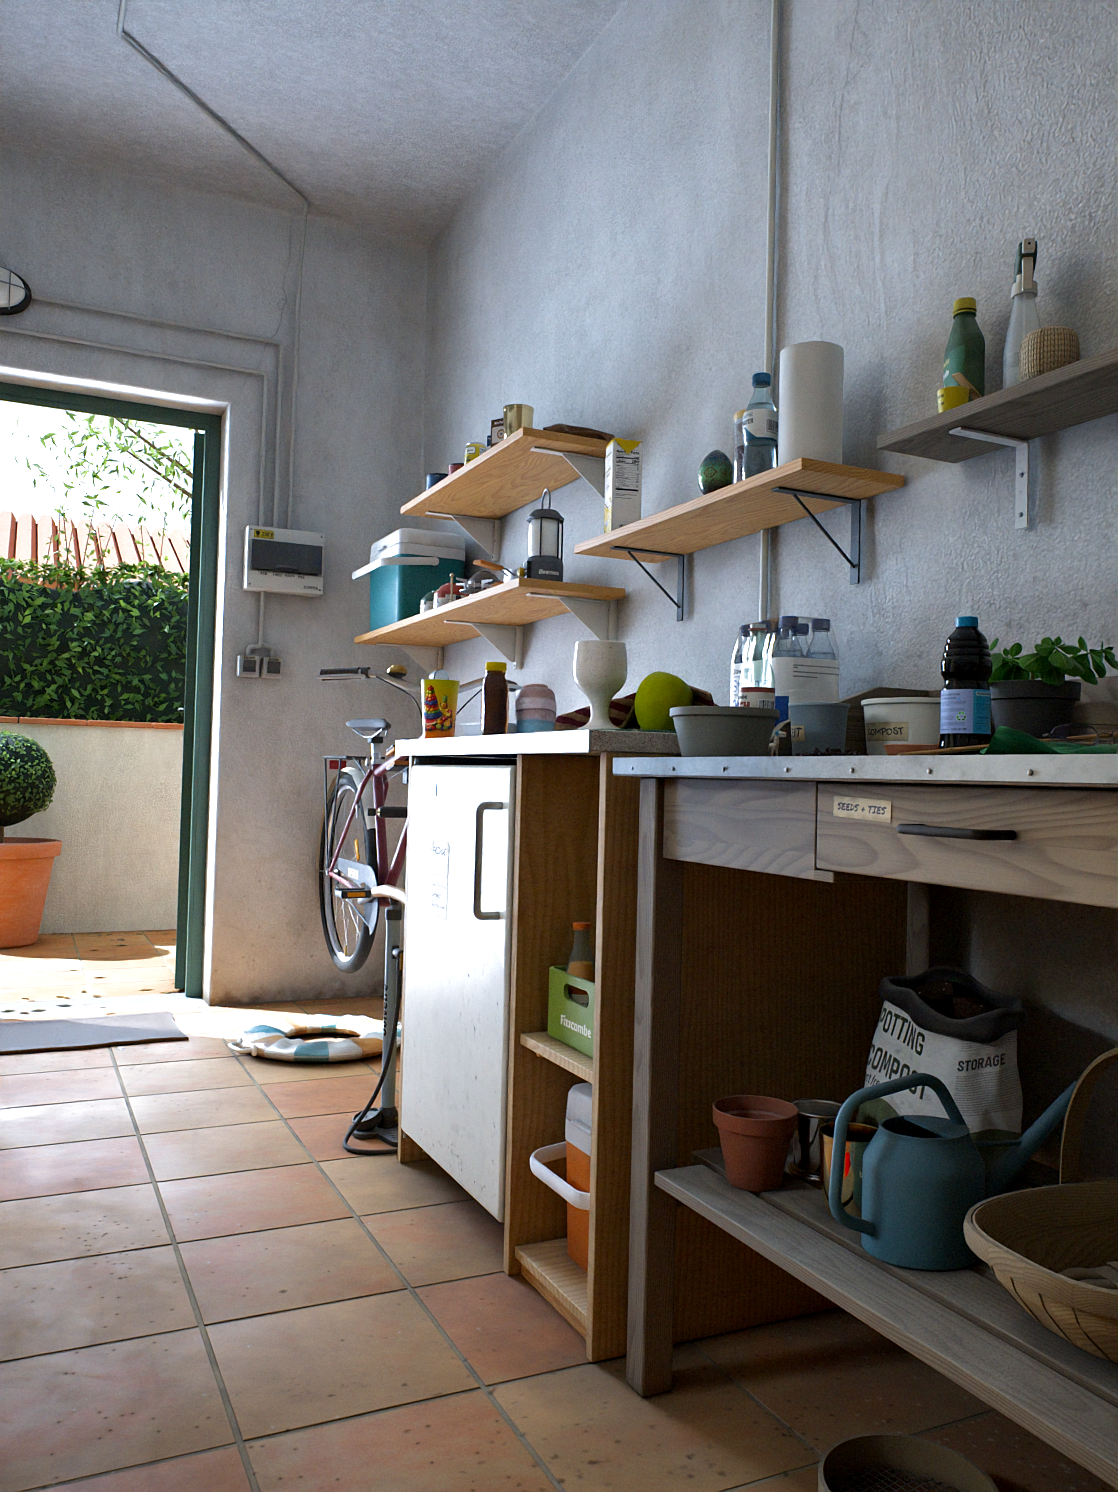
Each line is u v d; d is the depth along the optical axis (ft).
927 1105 4.838
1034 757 3.085
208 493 13.665
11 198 12.264
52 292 12.430
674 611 8.663
